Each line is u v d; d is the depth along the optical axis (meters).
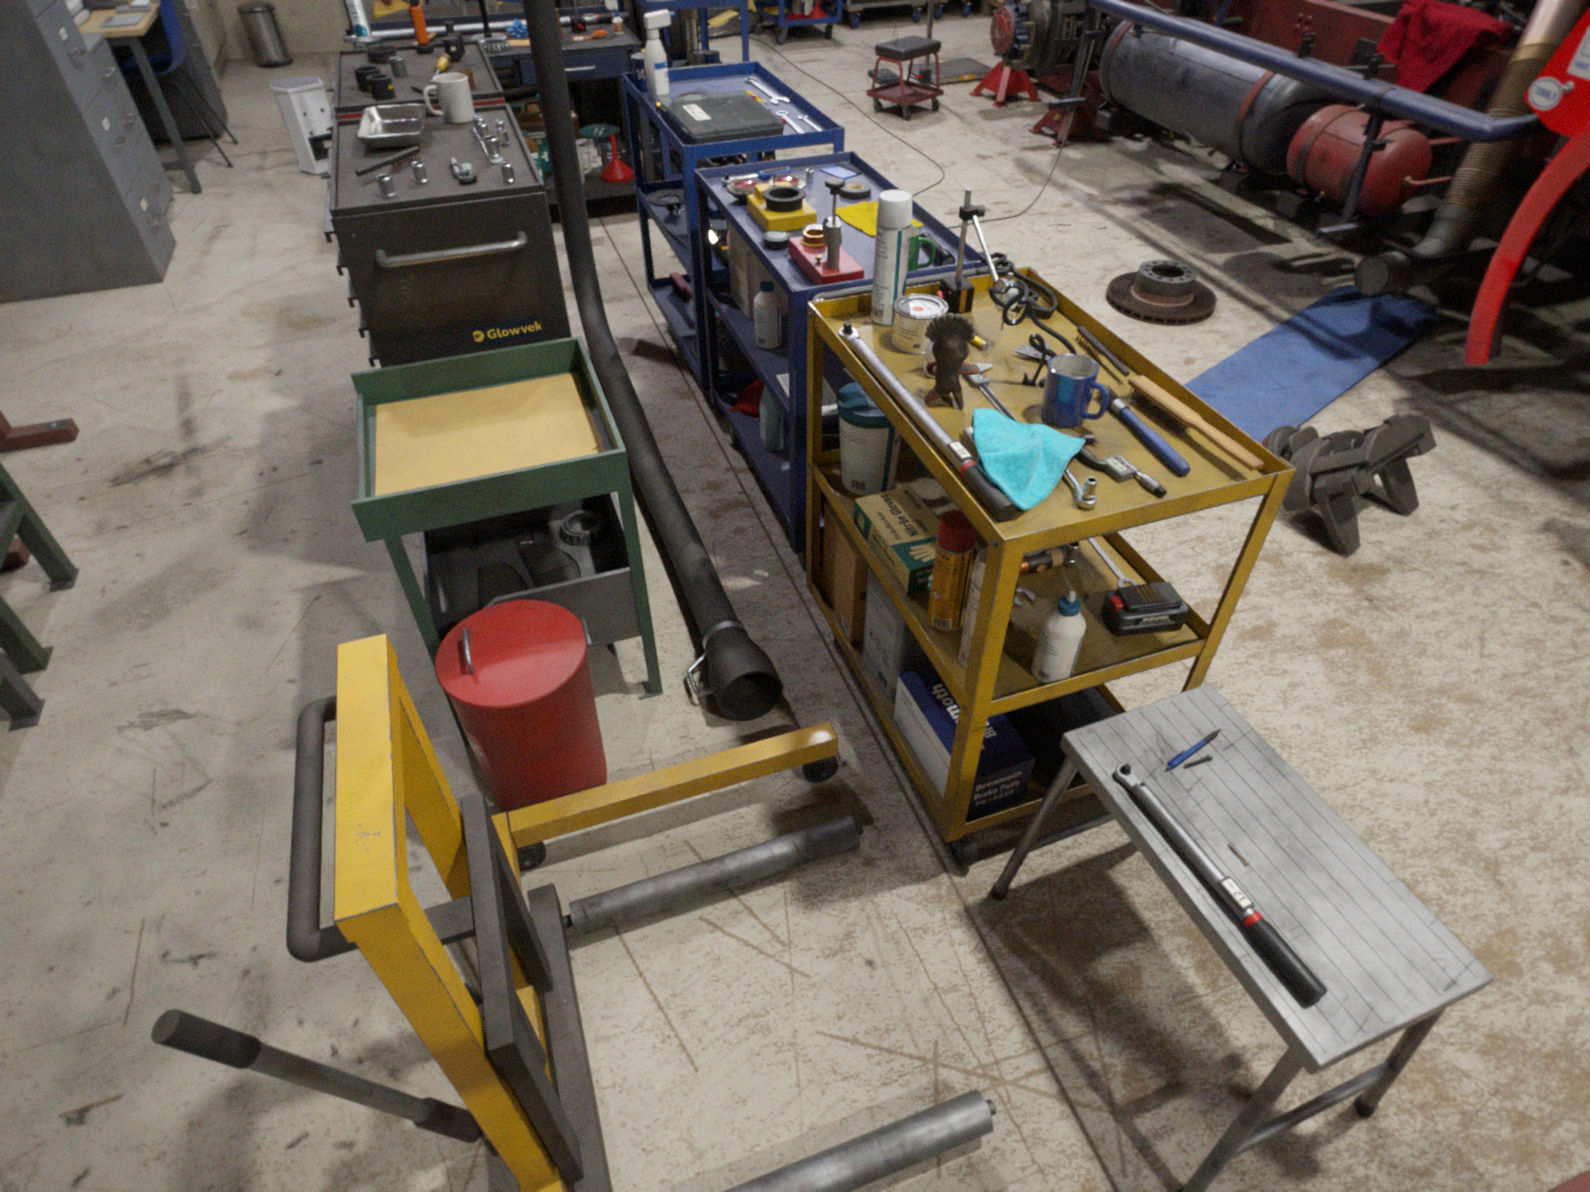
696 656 2.332
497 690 1.681
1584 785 2.035
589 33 4.120
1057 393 1.511
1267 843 1.361
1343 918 1.273
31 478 2.909
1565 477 2.888
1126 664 1.595
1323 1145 1.515
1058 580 1.803
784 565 2.590
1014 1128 1.535
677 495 2.691
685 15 4.628
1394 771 2.065
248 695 2.241
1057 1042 1.636
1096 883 1.864
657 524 2.633
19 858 1.914
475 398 2.052
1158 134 5.435
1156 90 4.018
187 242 4.293
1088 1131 1.531
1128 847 1.925
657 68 2.904
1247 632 2.389
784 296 2.586
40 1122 1.546
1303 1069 1.601
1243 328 3.630
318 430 3.109
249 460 2.979
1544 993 1.697
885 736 2.142
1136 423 1.525
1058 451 1.448
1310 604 2.466
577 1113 1.444
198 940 1.781
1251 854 1.347
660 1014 1.674
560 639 1.773
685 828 1.962
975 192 4.741
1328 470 2.569
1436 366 3.404
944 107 5.853
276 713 2.199
